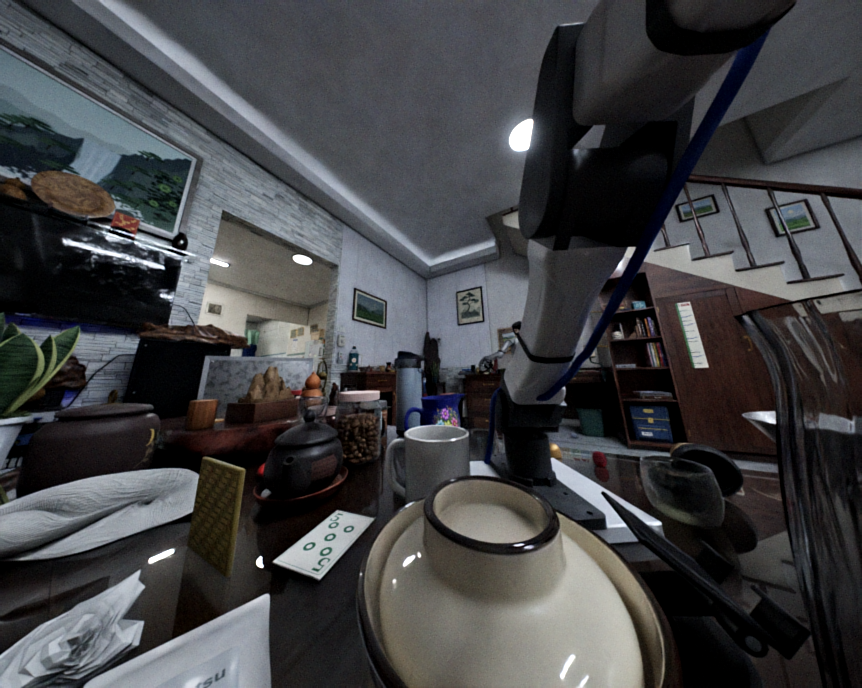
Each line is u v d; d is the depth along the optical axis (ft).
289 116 6.525
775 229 7.884
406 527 0.448
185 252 5.108
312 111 6.417
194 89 5.363
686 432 6.320
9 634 0.515
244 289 18.873
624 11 0.353
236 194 6.549
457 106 6.374
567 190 0.499
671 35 0.304
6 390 2.038
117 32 4.397
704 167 9.226
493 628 0.230
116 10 4.532
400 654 0.233
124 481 0.891
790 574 0.638
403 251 12.470
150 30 4.818
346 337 9.327
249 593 0.624
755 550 0.730
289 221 7.843
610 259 0.587
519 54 5.343
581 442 7.685
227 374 3.588
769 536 0.789
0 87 3.673
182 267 5.372
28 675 0.370
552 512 0.325
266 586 0.646
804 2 4.577
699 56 0.331
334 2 4.534
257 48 5.147
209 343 4.631
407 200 9.767
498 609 0.243
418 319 14.431
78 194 4.062
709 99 6.273
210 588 0.640
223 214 6.404
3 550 0.649
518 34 5.022
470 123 6.815
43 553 0.703
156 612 0.572
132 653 0.483
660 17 0.301
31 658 0.379
